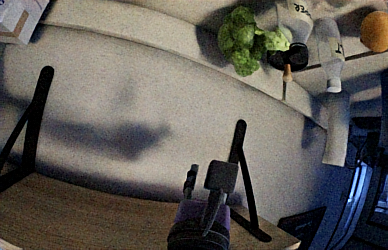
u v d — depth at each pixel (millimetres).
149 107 426
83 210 280
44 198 265
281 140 528
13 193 229
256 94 499
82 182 391
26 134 355
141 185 422
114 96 409
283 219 529
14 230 147
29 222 180
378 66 154
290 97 485
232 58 295
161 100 433
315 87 455
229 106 475
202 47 409
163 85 434
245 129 479
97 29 357
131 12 372
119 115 412
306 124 572
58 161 379
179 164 442
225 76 473
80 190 361
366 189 1328
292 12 159
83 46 392
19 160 354
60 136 381
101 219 270
